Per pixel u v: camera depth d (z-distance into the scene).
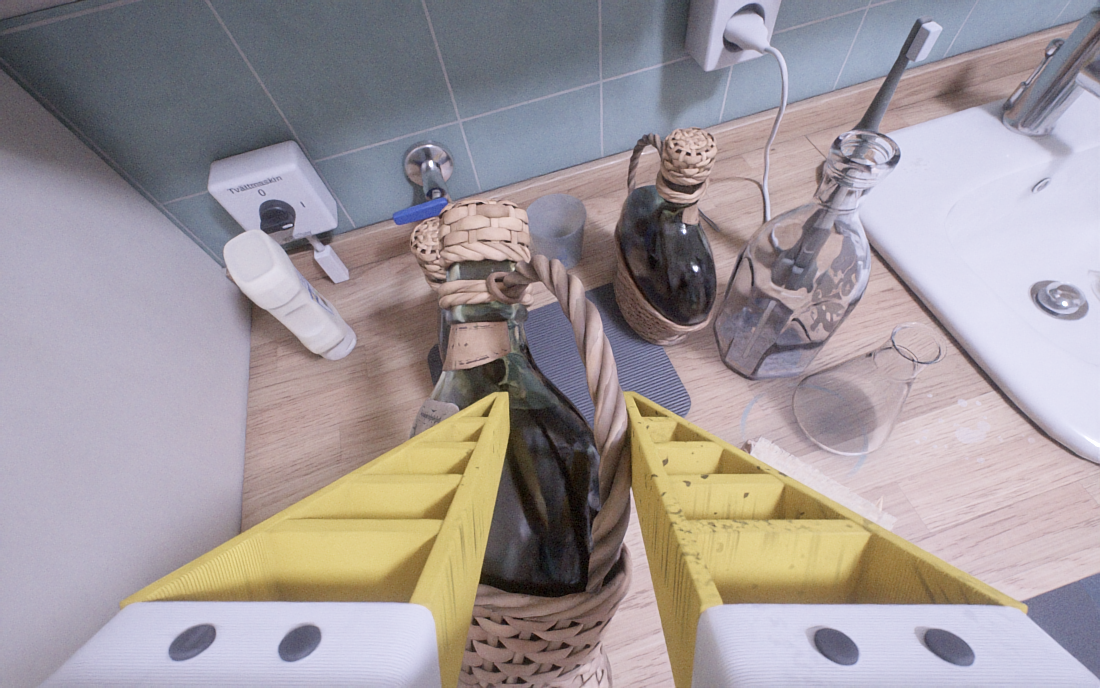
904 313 0.459
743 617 0.056
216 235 0.488
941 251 0.469
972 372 0.422
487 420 0.118
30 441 0.277
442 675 0.064
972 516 0.366
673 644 0.073
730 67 0.500
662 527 0.080
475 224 0.180
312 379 0.491
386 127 0.446
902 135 0.555
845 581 0.075
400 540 0.074
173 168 0.421
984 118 0.555
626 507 0.118
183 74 0.366
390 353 0.497
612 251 0.535
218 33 0.351
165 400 0.386
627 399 0.133
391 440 0.447
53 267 0.325
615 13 0.421
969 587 0.061
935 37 0.284
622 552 0.155
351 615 0.057
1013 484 0.374
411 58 0.403
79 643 0.270
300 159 0.424
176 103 0.380
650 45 0.455
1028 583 0.341
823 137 0.593
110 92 0.362
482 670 0.146
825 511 0.080
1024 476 0.376
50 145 0.353
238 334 0.513
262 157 0.416
